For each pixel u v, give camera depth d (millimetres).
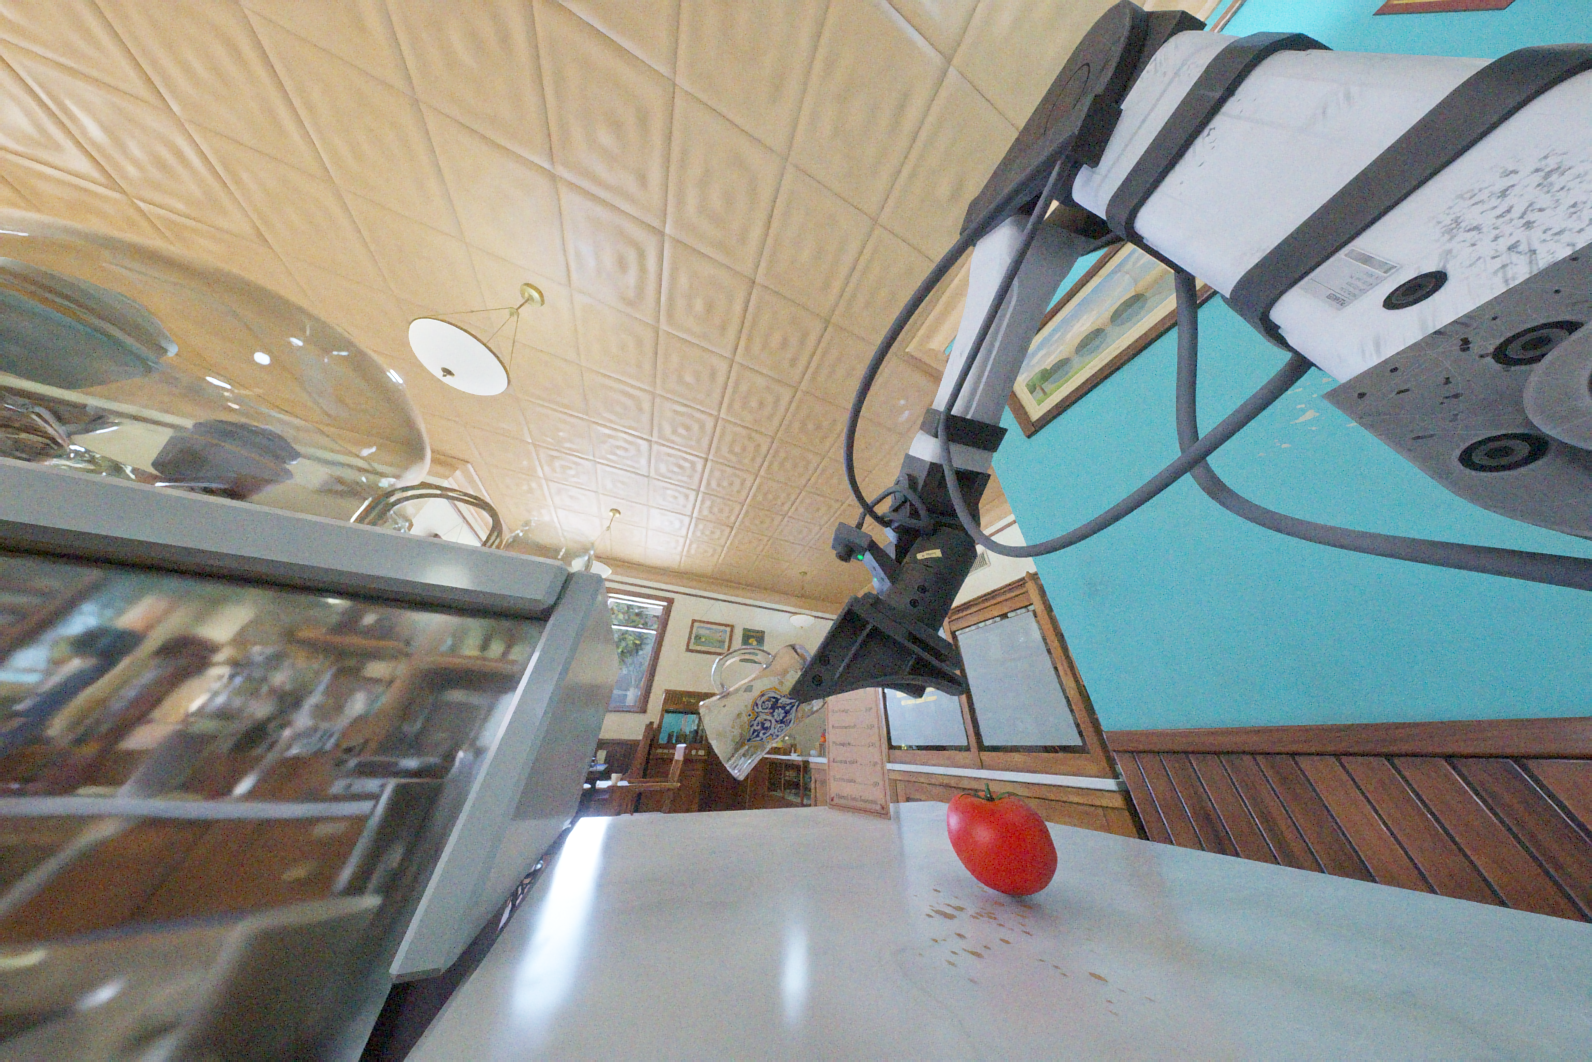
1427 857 635
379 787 133
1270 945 141
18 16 1493
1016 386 1763
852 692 482
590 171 1868
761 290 2331
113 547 124
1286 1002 108
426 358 1780
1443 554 94
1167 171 147
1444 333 78
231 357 2818
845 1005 103
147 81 1634
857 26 1478
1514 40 748
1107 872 224
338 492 3345
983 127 1708
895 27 1474
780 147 1774
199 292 2409
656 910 160
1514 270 71
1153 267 1294
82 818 106
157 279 2348
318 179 1912
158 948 101
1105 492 1286
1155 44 153
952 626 1817
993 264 254
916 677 224
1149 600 1093
